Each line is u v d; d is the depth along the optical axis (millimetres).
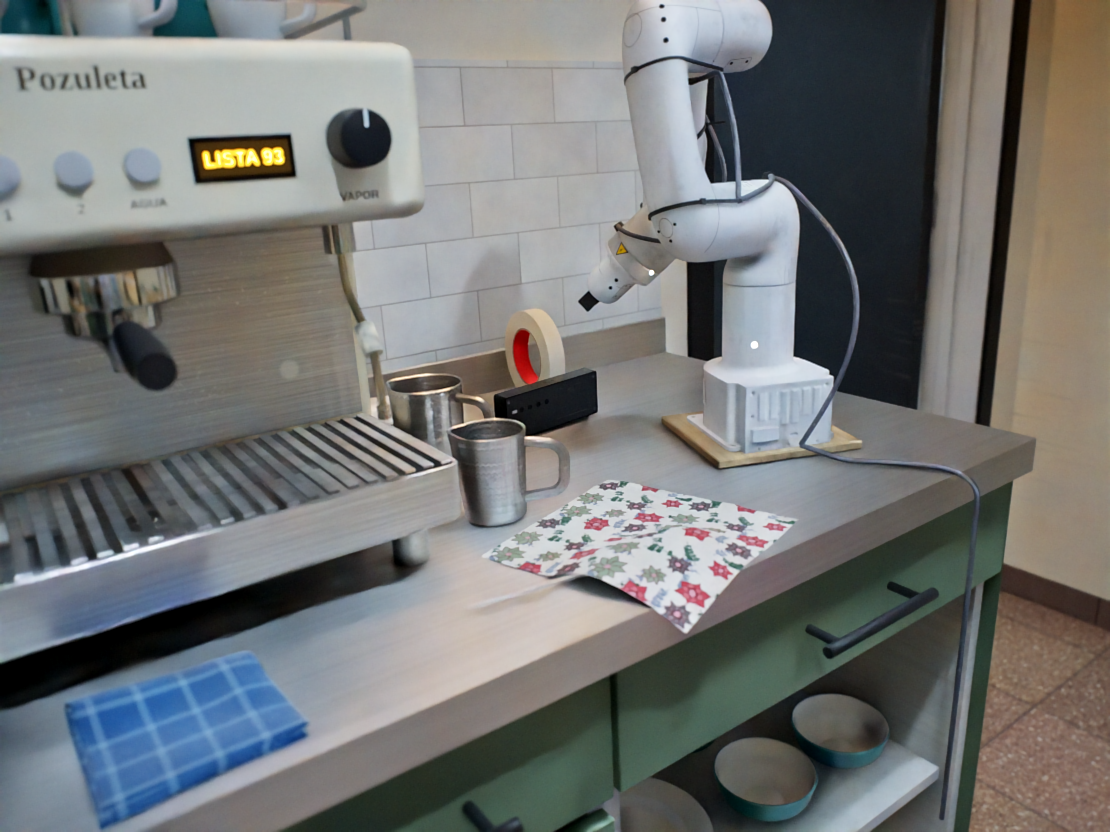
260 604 684
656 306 1424
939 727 1122
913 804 1185
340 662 598
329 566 742
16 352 661
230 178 570
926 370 2210
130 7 582
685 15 836
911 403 2232
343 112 592
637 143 877
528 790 641
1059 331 2100
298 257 772
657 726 712
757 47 897
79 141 517
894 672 1165
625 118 1304
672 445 994
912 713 1154
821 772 1139
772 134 2467
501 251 1230
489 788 618
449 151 1150
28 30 679
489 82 1161
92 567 551
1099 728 1797
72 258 564
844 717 1212
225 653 617
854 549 788
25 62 492
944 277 2101
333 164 609
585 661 618
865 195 2218
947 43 1979
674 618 642
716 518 792
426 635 627
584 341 1338
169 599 585
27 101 497
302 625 649
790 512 799
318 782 510
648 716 702
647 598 653
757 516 792
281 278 767
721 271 2783
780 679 800
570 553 735
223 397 761
